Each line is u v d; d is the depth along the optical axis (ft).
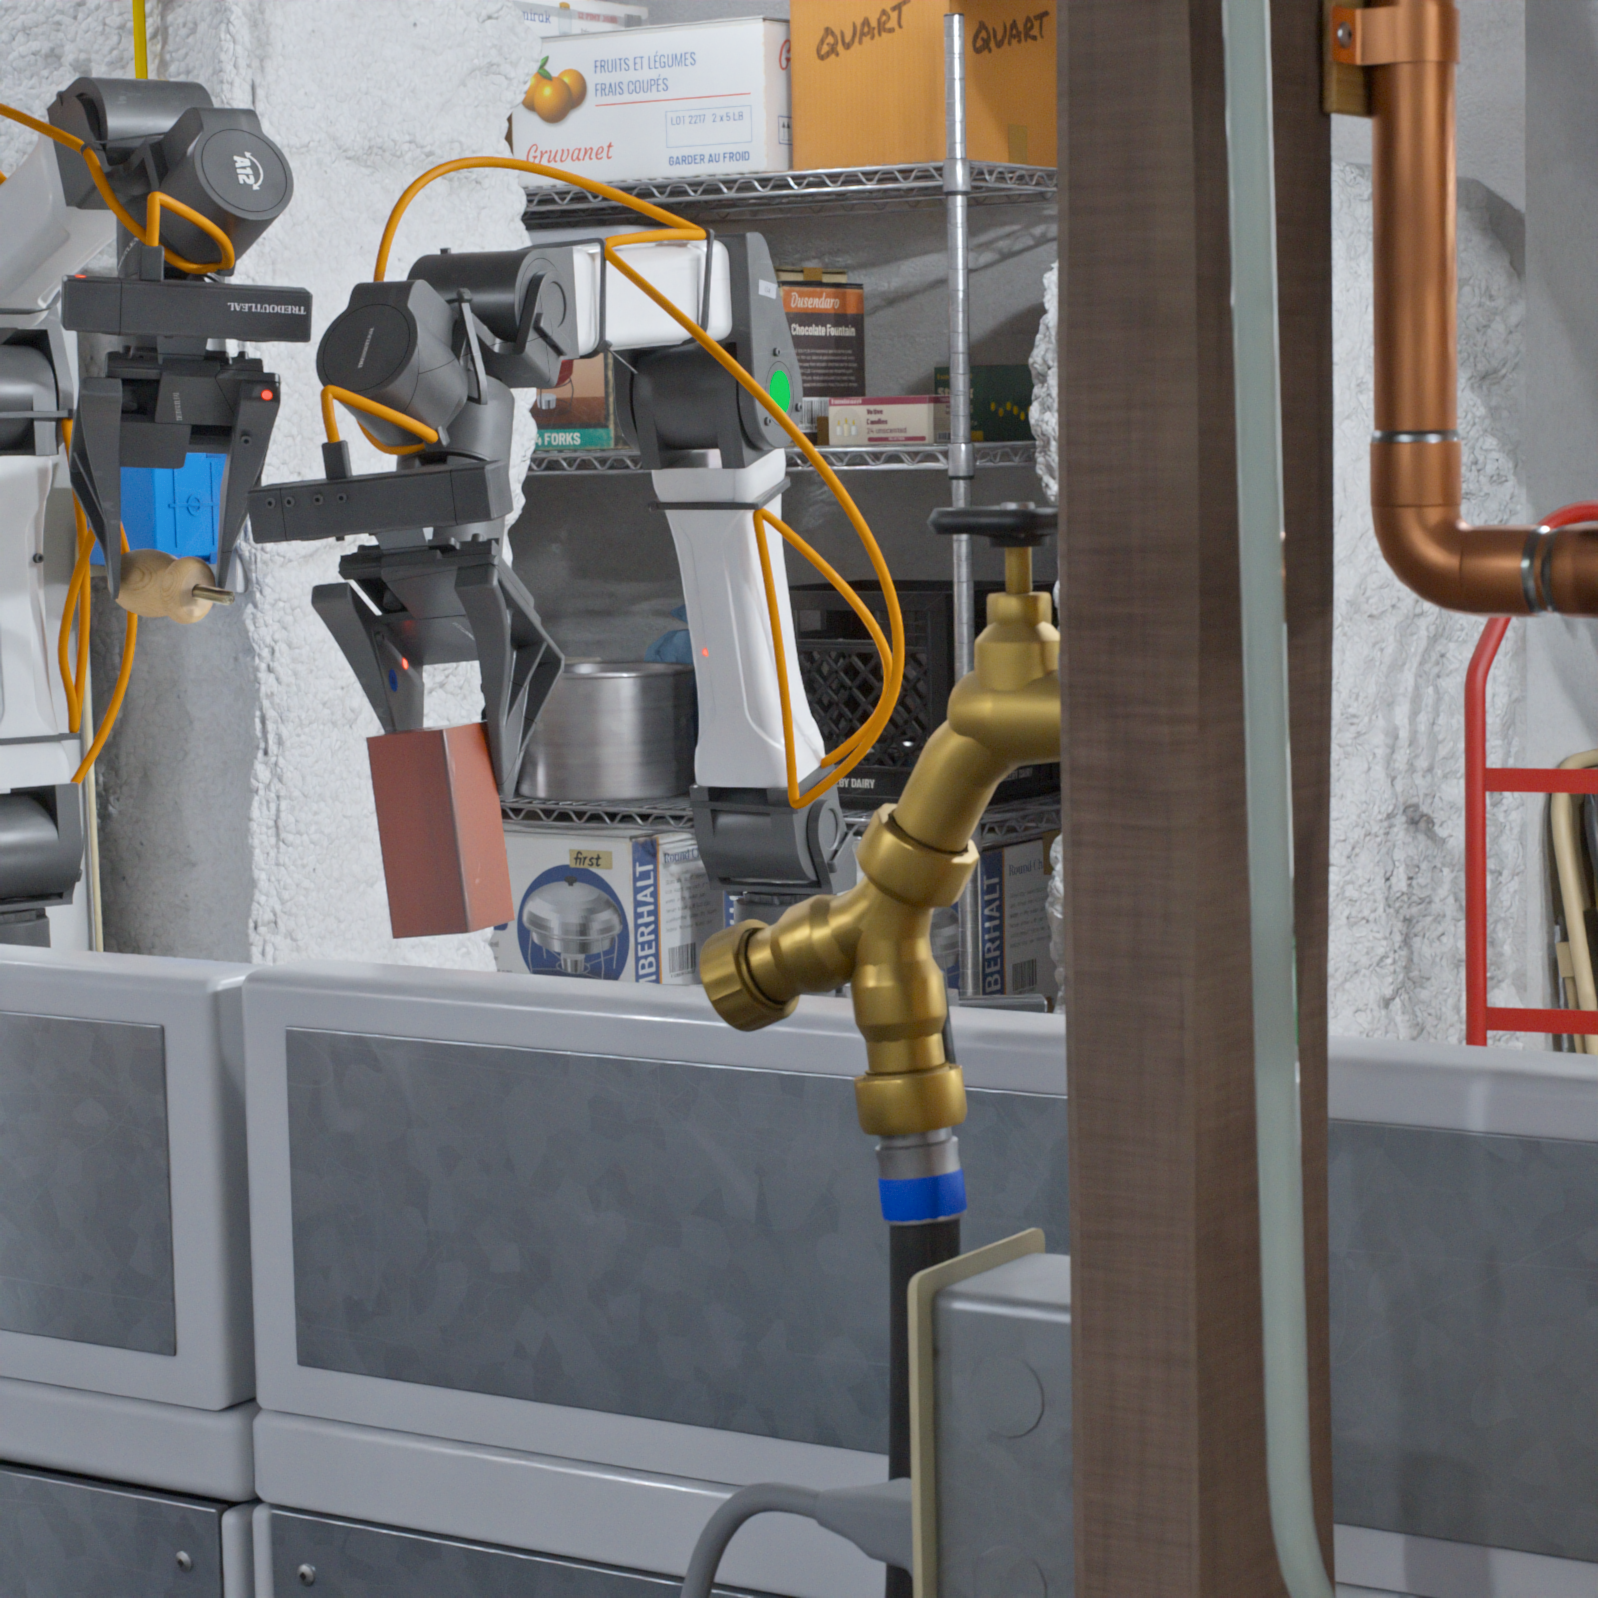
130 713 10.629
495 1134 4.611
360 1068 4.718
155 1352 4.958
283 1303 4.835
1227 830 3.098
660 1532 4.540
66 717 10.400
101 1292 5.000
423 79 10.731
